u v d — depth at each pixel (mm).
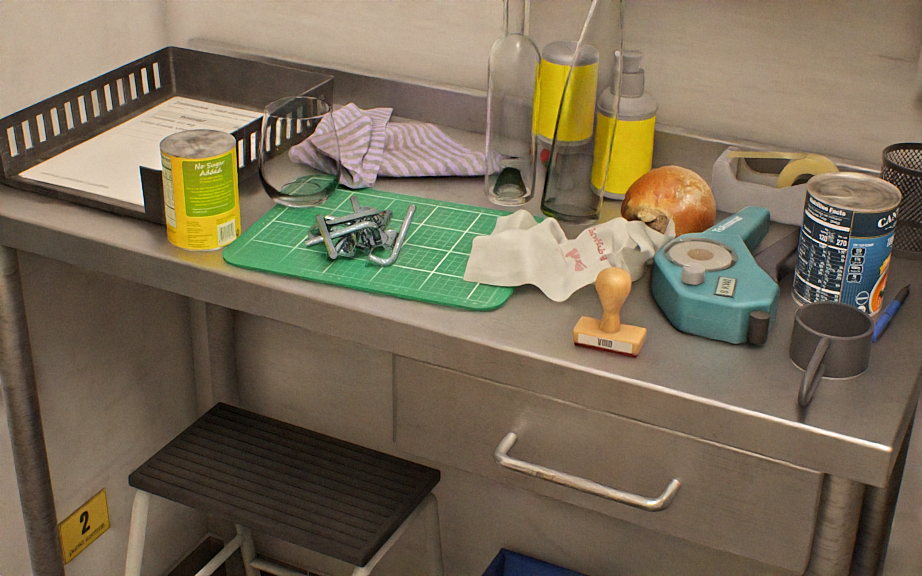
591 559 1905
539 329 1242
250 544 2085
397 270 1333
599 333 1203
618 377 1172
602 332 1205
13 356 1569
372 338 1278
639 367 1186
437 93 1680
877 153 1483
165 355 2028
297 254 1360
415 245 1384
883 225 1233
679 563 1838
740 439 1141
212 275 1337
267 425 1898
